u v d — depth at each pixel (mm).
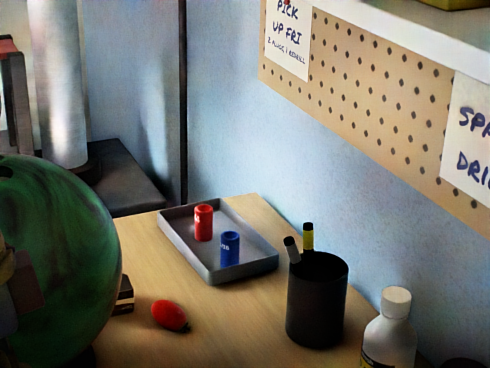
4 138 1569
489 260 709
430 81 716
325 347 817
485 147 661
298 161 1033
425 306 815
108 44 1863
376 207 872
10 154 702
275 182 1111
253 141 1159
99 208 701
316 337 807
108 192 1500
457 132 692
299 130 1015
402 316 694
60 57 1402
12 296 535
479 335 740
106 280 680
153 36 1526
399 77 760
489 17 481
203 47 1286
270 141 1104
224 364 789
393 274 862
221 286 918
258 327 847
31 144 1418
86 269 655
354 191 911
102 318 691
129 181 1546
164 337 827
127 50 1717
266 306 883
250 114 1153
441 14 485
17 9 1984
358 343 825
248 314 868
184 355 801
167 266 955
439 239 774
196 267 939
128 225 1045
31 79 2075
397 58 758
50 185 667
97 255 669
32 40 1404
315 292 783
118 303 853
